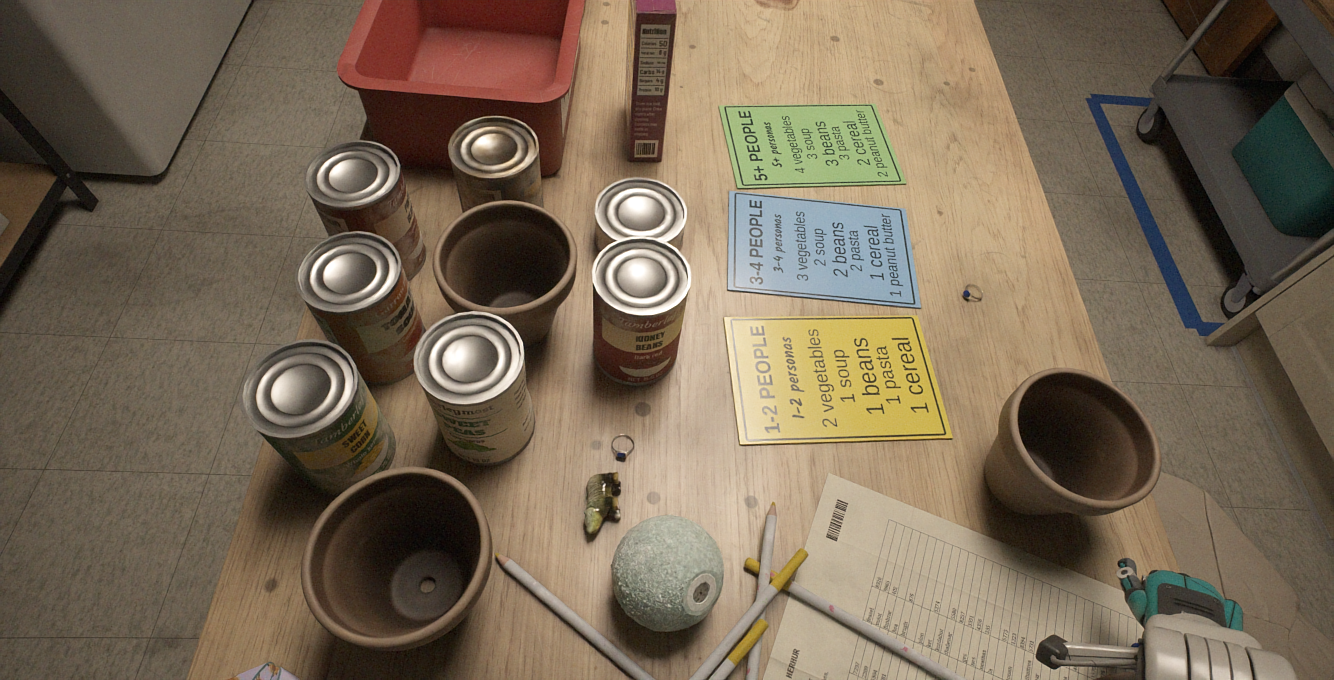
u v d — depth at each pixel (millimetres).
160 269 1672
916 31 951
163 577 1325
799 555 546
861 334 687
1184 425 1679
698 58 884
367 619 468
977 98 889
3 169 1635
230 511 1397
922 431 638
